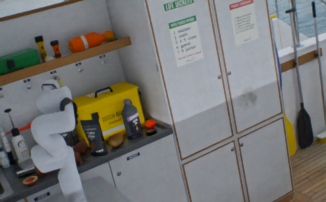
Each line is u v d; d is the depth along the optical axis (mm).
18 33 2583
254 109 2891
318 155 3784
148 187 2585
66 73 2766
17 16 2554
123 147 2464
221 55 2685
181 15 2498
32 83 2672
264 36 2828
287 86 3766
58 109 1837
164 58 2491
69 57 2511
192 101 2636
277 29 4792
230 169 2877
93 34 2657
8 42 2564
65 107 1794
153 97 2674
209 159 2776
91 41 2636
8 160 2679
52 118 1750
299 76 3751
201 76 2638
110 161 2432
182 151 2662
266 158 3021
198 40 2583
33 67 2420
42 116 1760
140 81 2766
